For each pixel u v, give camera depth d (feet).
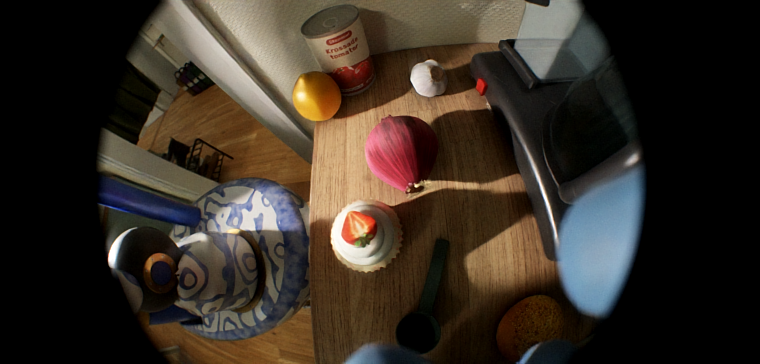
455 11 0.756
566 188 0.335
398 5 0.749
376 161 0.582
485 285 0.561
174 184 2.847
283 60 1.009
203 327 0.912
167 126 7.567
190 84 6.725
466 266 0.598
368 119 0.872
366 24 0.849
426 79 0.724
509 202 0.630
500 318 0.507
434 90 0.759
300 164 4.460
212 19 0.649
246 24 0.740
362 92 0.935
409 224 0.688
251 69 1.024
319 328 0.623
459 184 0.694
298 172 4.401
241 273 0.824
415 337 0.535
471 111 0.778
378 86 0.927
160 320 0.679
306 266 0.982
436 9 0.758
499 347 0.437
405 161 0.544
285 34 0.849
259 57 0.955
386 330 0.580
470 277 0.582
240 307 0.859
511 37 0.843
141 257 0.407
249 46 0.869
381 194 0.747
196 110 6.903
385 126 0.568
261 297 0.911
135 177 2.332
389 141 0.545
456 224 0.652
